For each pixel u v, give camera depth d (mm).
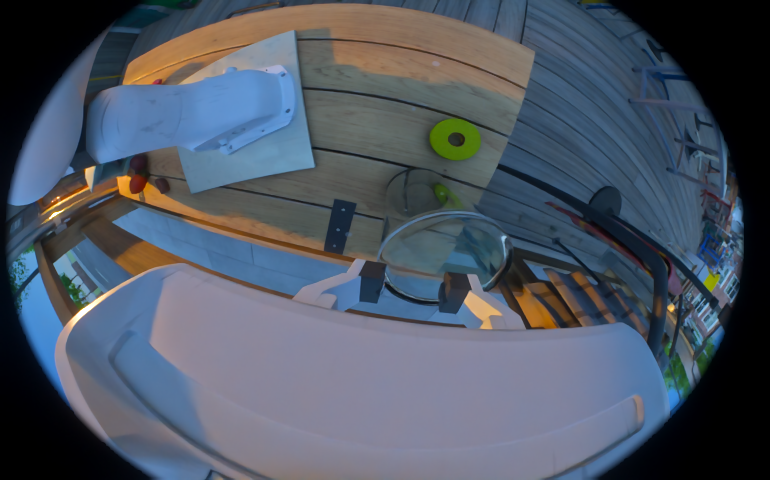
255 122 236
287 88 227
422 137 283
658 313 64
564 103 542
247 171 323
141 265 276
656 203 654
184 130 163
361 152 305
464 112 250
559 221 928
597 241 966
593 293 320
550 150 714
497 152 281
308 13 136
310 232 402
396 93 243
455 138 278
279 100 232
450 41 171
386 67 216
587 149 652
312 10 131
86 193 259
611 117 475
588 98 467
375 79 230
